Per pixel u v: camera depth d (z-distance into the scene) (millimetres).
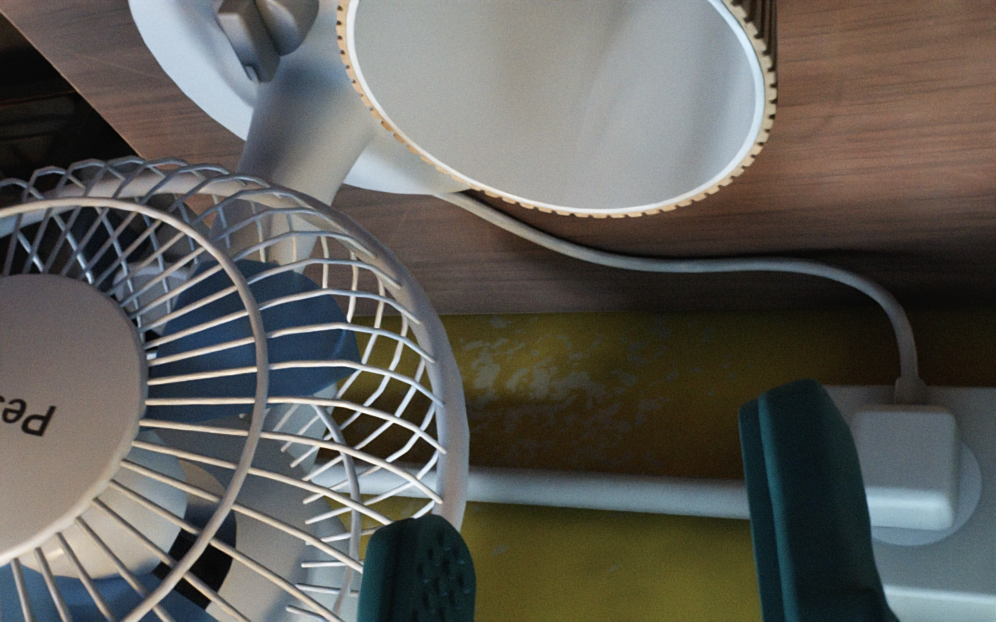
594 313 590
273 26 384
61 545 265
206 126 535
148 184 374
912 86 407
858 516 156
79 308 297
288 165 402
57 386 284
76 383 284
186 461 371
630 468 533
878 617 135
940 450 416
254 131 414
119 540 306
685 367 551
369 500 349
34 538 265
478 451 574
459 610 190
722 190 480
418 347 311
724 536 497
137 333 291
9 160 2136
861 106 421
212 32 431
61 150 1829
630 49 340
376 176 492
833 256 497
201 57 449
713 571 490
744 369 537
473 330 618
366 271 607
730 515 488
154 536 317
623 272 548
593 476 518
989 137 418
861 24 390
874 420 432
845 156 444
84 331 292
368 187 513
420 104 318
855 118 427
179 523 266
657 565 502
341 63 414
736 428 522
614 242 529
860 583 143
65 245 1985
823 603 139
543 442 561
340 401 282
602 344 578
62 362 288
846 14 388
